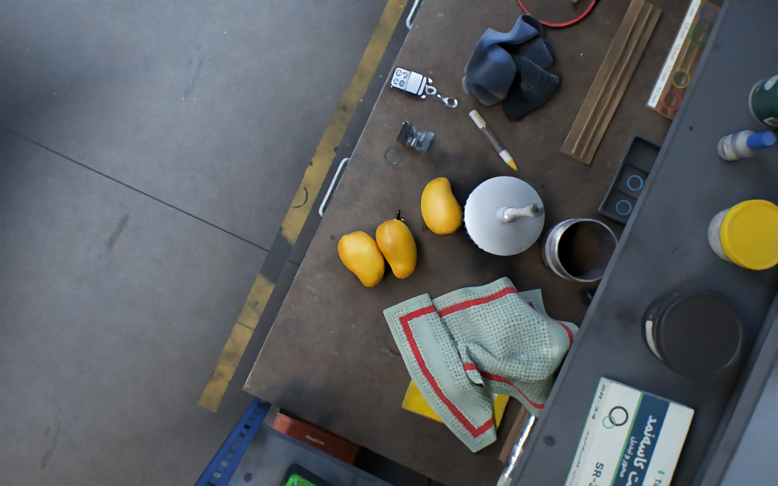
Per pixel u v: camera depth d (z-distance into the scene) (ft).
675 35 4.482
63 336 7.314
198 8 7.398
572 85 4.474
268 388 4.428
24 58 7.386
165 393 7.299
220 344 7.311
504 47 4.408
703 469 2.941
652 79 4.475
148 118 7.370
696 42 4.427
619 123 4.468
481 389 4.247
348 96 7.373
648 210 3.010
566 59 4.479
